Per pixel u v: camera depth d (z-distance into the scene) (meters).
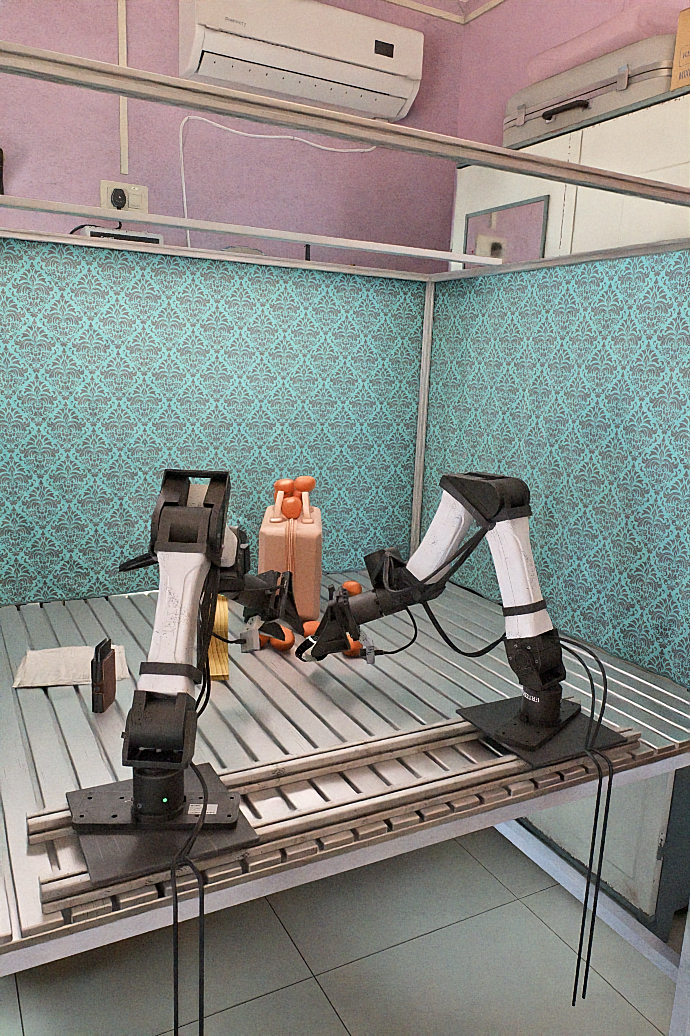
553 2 2.668
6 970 0.827
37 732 1.237
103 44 2.503
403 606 1.452
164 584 1.006
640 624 1.620
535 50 2.758
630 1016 1.666
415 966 1.779
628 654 1.649
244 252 2.809
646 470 1.577
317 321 2.068
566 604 1.796
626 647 1.650
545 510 1.841
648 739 1.302
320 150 2.920
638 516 1.600
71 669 1.476
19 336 1.735
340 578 2.193
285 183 2.882
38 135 2.468
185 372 1.926
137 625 1.743
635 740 1.267
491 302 1.983
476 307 2.037
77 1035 1.562
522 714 1.251
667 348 1.518
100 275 1.787
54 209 1.431
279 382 2.047
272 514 1.870
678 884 1.851
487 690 1.472
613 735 1.232
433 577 1.370
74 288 1.764
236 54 2.540
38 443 1.797
